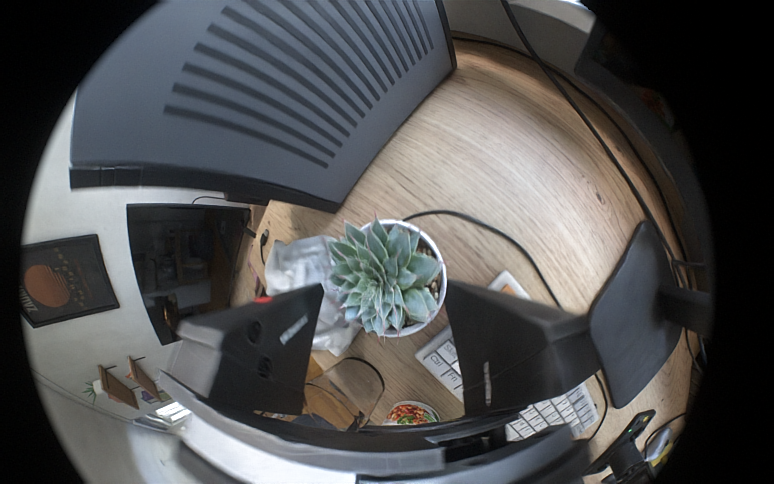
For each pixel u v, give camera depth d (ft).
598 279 0.256
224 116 0.165
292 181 0.420
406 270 0.331
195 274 1.983
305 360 0.293
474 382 0.211
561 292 0.346
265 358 0.180
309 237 0.794
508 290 0.395
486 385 0.179
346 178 0.559
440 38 0.176
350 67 0.219
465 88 0.351
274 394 0.184
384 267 0.369
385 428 0.186
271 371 0.187
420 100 0.418
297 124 0.291
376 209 0.619
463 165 0.449
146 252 1.061
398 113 0.432
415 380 0.637
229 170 0.264
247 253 2.709
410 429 0.169
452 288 0.330
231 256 2.419
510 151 0.357
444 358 0.508
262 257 1.013
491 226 0.438
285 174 0.386
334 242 0.379
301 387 0.261
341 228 0.702
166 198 1.282
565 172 0.267
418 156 0.512
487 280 0.476
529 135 0.301
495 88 0.293
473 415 0.190
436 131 0.460
